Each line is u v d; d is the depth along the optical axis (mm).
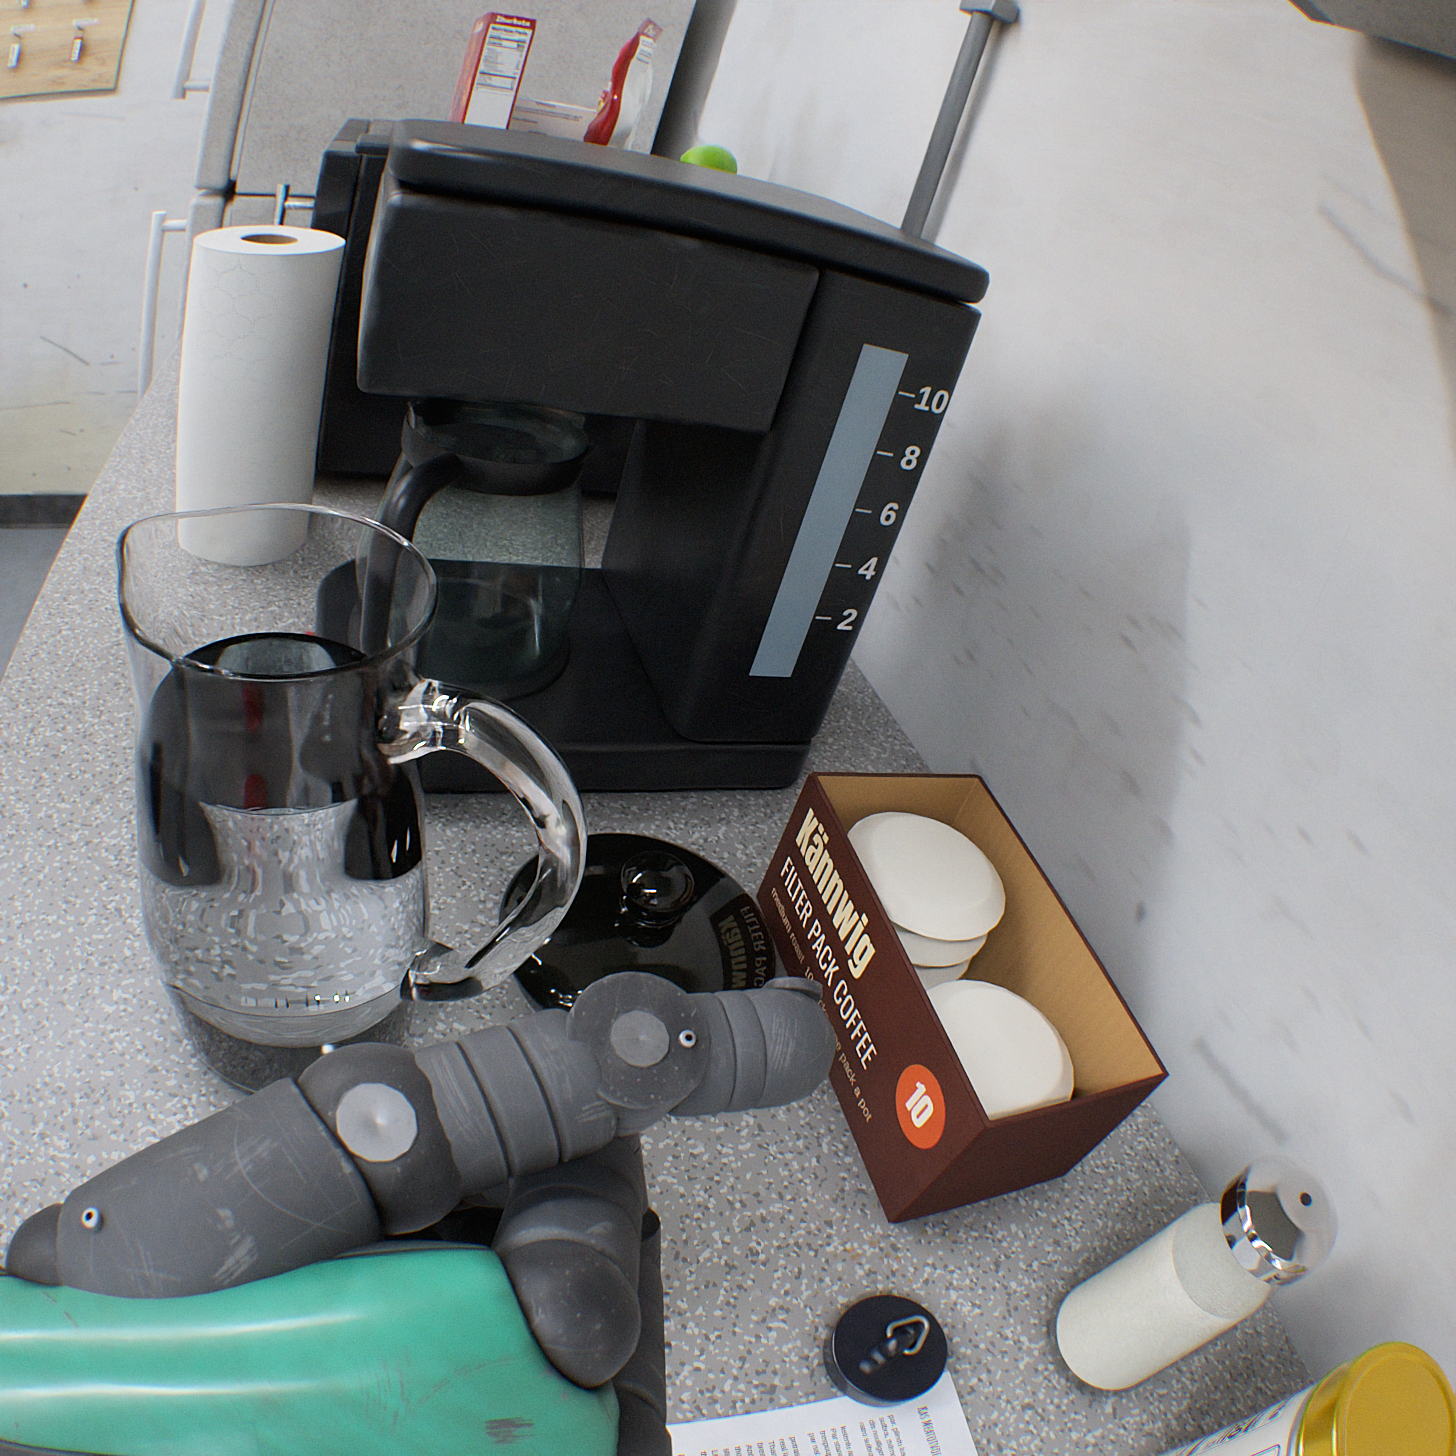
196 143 1689
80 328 1842
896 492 474
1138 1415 292
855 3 772
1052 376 576
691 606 515
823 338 409
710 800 567
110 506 643
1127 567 524
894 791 486
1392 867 354
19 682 464
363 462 754
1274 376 415
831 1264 342
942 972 449
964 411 663
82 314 1823
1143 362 502
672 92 1245
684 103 1197
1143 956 501
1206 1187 431
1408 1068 329
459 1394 90
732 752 552
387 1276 100
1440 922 326
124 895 383
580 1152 135
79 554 581
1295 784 412
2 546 1982
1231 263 431
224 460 577
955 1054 340
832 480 457
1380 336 350
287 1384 82
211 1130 110
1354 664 380
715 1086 143
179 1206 96
